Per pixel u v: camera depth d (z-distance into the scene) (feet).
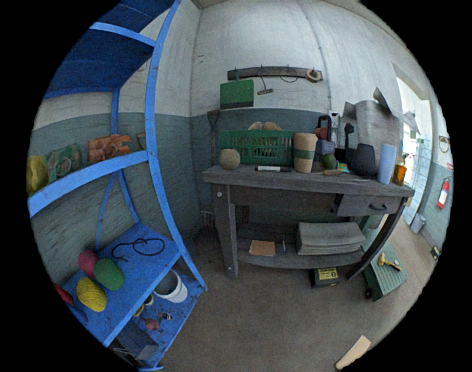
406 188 0.532
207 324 1.107
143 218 1.869
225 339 0.801
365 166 0.987
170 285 1.546
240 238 2.764
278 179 1.140
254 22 1.369
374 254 1.045
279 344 0.593
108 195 1.107
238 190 1.450
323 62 1.508
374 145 0.994
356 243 1.591
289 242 2.500
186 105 2.797
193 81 2.628
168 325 0.730
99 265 0.396
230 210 1.580
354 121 1.661
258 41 1.729
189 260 1.455
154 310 0.926
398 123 0.570
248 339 0.806
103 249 0.806
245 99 2.243
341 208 1.080
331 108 1.932
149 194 2.058
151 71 0.586
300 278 2.095
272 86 2.229
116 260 0.779
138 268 0.838
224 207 1.539
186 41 1.704
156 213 2.238
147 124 0.774
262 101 2.441
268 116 2.539
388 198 0.763
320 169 1.427
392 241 1.532
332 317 0.768
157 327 0.575
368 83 1.159
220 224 1.675
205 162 3.428
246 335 0.902
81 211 0.584
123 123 1.247
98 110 0.685
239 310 1.499
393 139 0.705
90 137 0.691
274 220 3.444
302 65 1.761
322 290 1.562
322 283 1.582
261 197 1.396
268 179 1.169
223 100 2.368
